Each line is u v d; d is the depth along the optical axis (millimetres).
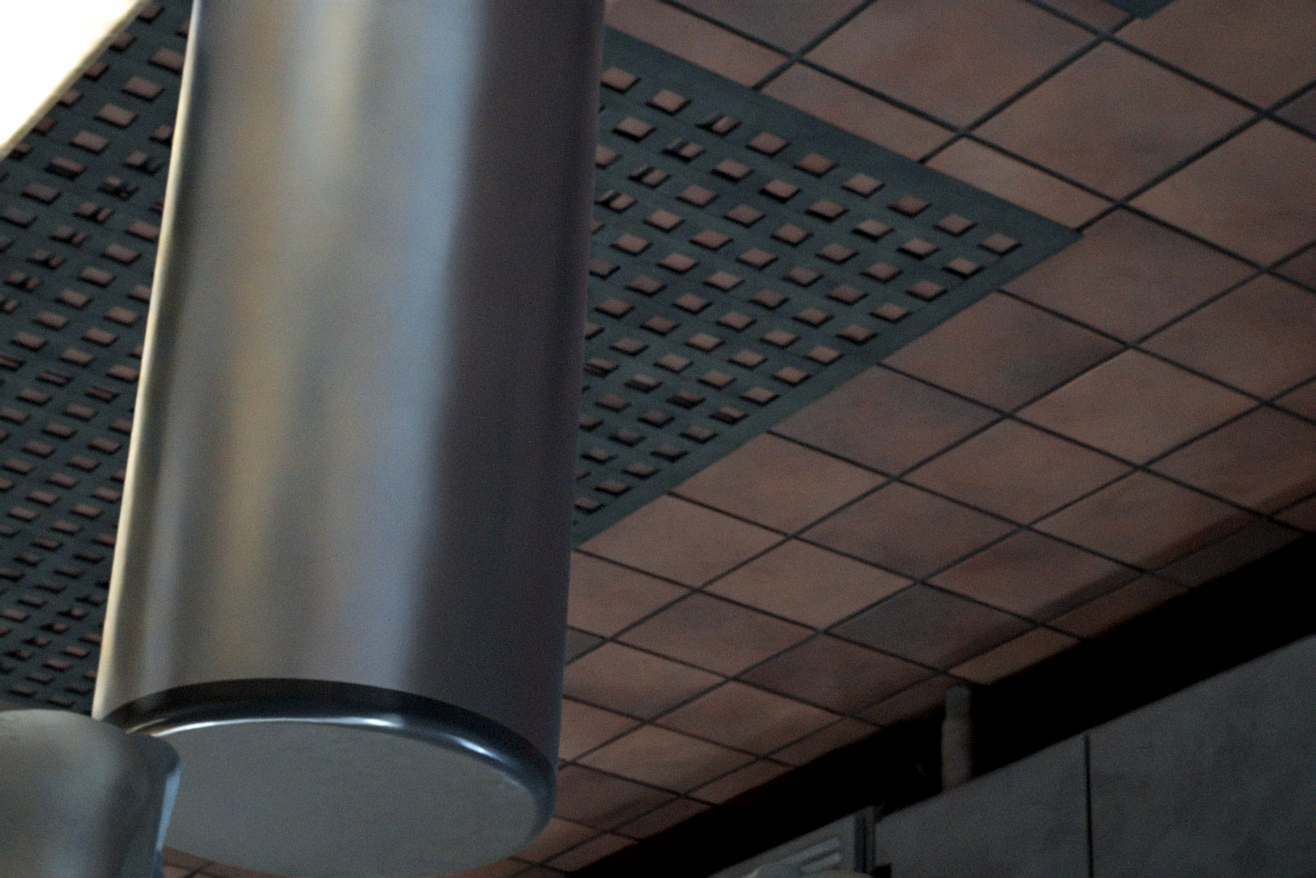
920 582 2942
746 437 2674
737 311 2478
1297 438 2637
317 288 316
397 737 296
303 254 318
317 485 305
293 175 324
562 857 3690
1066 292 2435
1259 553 2844
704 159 2278
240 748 301
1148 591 2931
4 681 3263
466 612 304
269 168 325
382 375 311
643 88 2198
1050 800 2843
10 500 2861
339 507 304
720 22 2135
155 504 313
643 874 3731
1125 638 3032
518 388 320
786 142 2260
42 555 2968
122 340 2573
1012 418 2634
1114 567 2887
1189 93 2178
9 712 161
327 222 320
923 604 2983
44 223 2408
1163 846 2689
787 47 2152
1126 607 2966
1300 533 2803
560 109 341
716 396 2609
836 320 2484
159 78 2216
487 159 329
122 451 2759
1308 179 2270
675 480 2756
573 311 335
